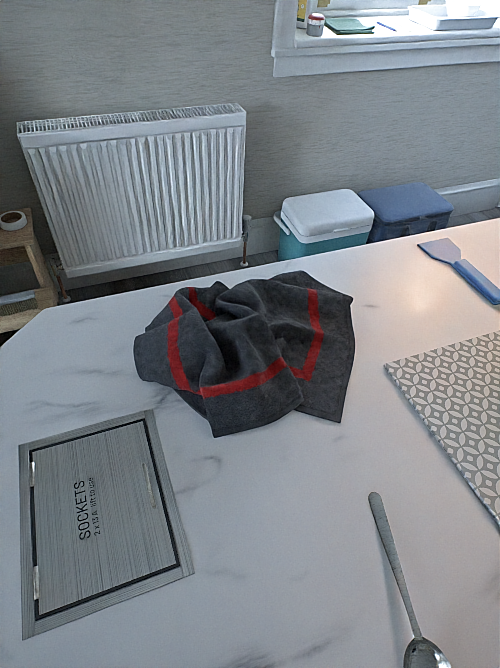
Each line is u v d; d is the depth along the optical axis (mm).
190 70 1538
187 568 408
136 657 362
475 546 436
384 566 419
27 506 440
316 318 638
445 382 567
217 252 2144
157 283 2048
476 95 2048
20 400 525
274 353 552
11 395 530
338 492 467
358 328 636
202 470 476
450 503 464
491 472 483
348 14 1837
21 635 369
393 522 448
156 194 1688
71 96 1466
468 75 1955
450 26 1750
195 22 1441
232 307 587
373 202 2039
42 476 462
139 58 1457
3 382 542
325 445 504
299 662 365
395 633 382
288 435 511
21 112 1448
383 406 545
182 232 1864
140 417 516
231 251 2171
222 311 602
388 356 602
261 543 428
